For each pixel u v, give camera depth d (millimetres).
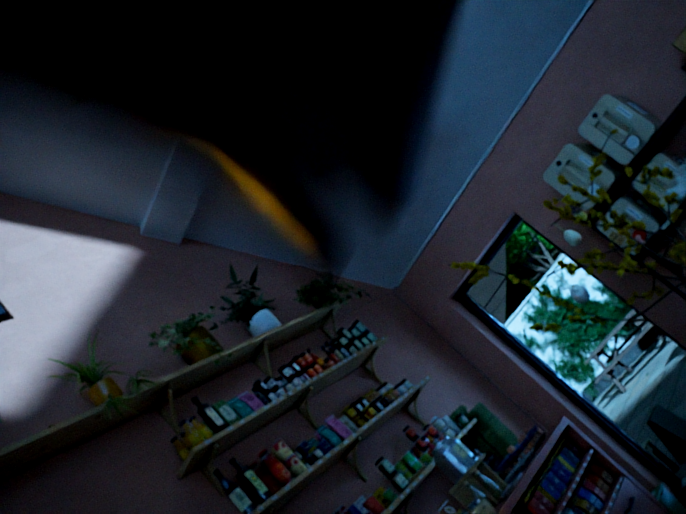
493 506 3330
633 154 3790
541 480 3568
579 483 3791
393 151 56
